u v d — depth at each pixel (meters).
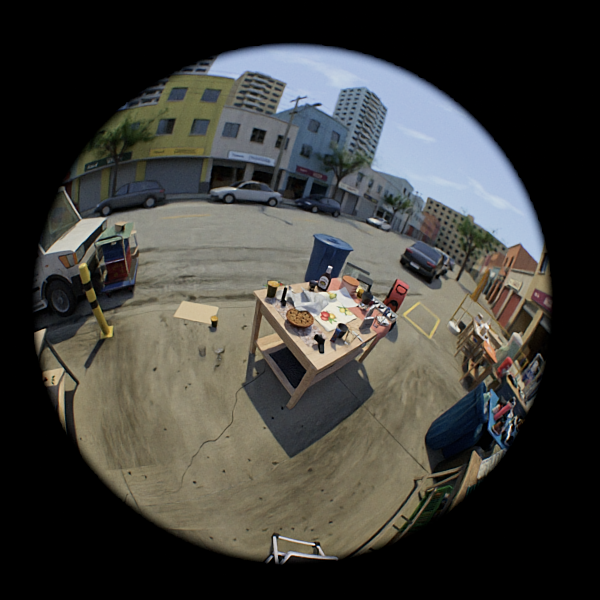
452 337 3.280
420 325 3.271
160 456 0.773
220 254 3.509
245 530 0.486
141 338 1.536
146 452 0.737
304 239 5.722
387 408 1.624
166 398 1.187
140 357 1.369
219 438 1.091
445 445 1.019
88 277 0.952
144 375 1.252
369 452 1.197
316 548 0.378
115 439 0.654
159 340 1.614
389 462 1.099
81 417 0.546
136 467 0.581
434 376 2.137
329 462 1.103
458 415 1.046
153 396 1.145
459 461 0.692
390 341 2.596
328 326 1.334
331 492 0.868
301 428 1.336
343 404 1.607
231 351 1.818
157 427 0.953
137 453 0.685
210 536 0.345
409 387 1.908
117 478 0.379
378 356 2.271
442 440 1.049
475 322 2.655
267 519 0.612
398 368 2.156
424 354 2.523
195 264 2.988
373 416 1.535
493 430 0.593
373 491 0.856
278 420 1.357
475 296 2.934
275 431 1.268
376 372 2.033
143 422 0.923
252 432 1.214
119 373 1.129
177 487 0.625
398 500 0.725
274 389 1.600
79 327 1.174
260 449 1.110
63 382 0.507
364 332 1.391
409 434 1.355
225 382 1.519
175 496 0.550
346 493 0.858
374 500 0.773
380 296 3.792
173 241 3.583
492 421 0.696
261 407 1.421
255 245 4.302
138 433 0.825
